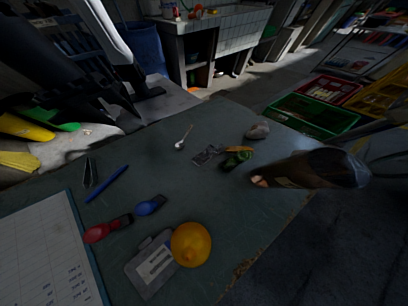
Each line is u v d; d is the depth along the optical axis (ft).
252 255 0.596
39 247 0.620
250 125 1.087
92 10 0.672
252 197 0.746
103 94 0.394
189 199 0.746
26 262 0.588
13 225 0.676
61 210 0.714
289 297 2.101
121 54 0.930
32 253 0.607
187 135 1.034
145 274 0.532
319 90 3.787
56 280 0.552
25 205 0.743
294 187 0.503
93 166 0.862
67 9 2.583
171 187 0.789
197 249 0.441
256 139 0.997
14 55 0.303
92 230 0.487
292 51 7.958
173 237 0.507
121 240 0.638
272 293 2.130
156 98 1.479
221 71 6.393
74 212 0.709
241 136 1.018
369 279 2.204
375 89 2.312
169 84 1.655
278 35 6.234
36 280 0.553
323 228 2.643
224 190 0.773
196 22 3.140
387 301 2.057
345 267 2.297
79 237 0.640
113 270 0.575
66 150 3.926
